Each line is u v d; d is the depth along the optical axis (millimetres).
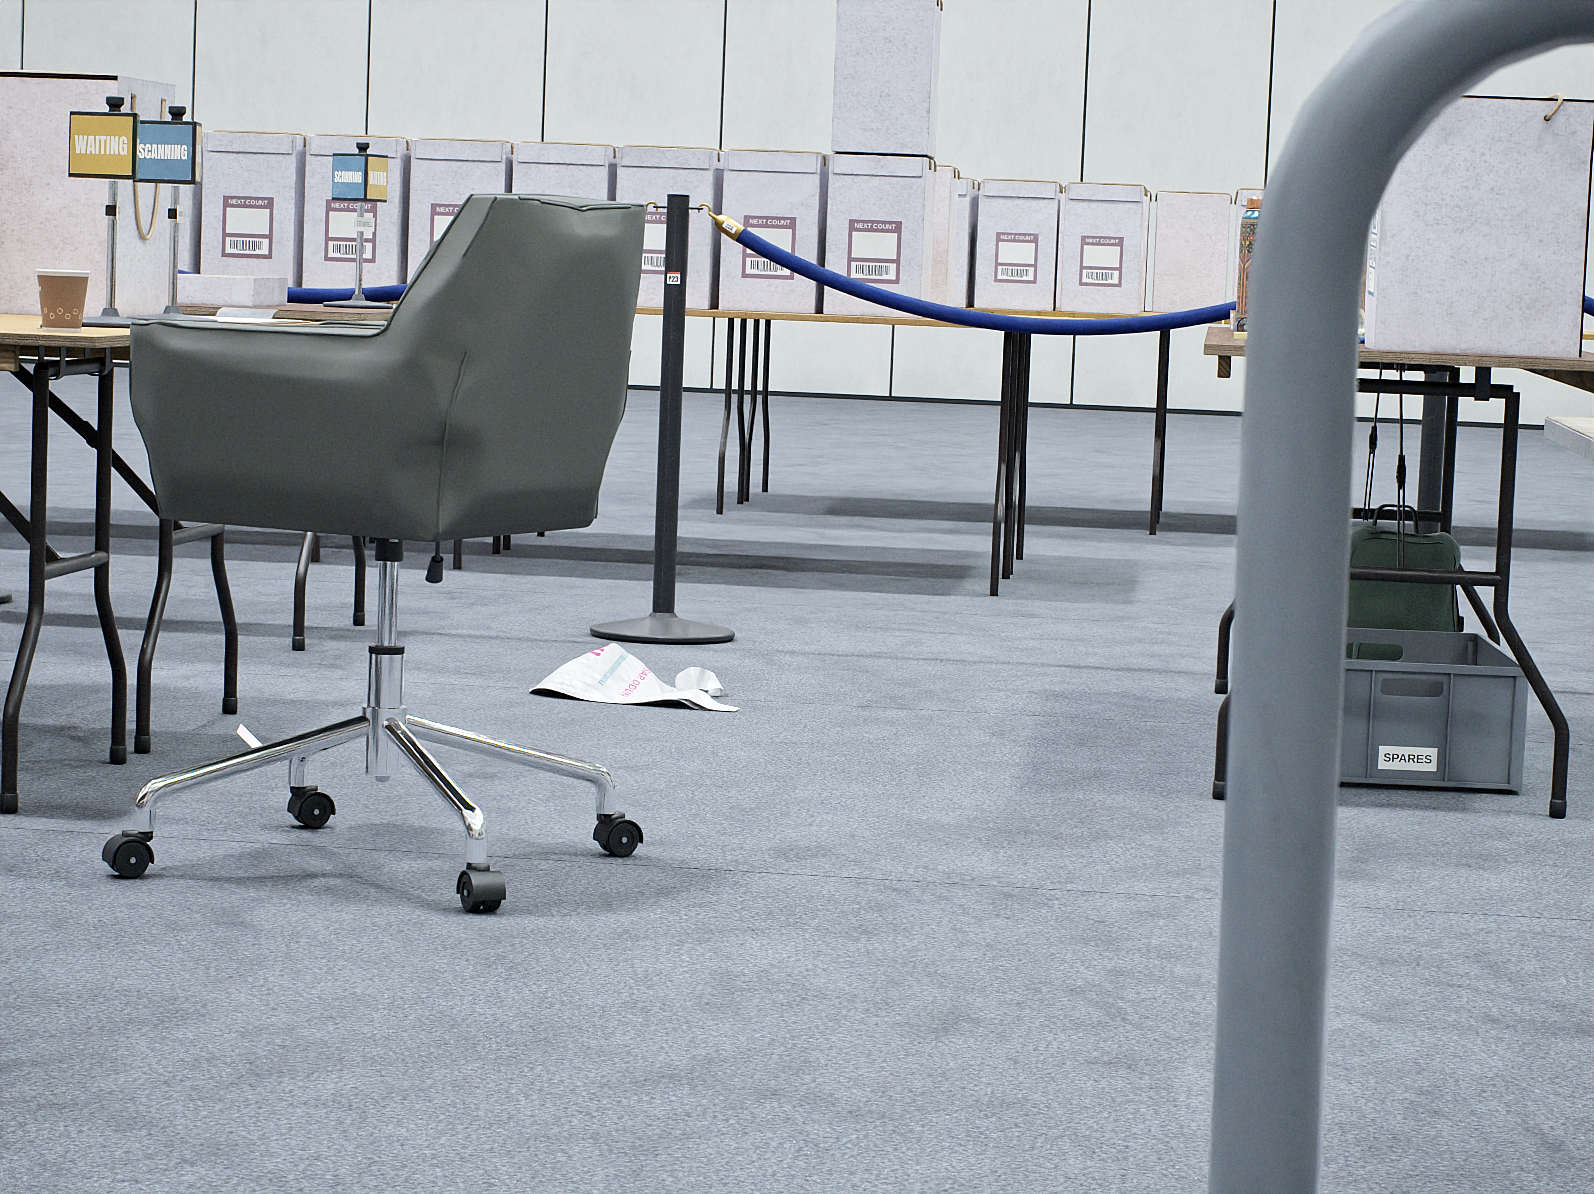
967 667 8019
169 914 4768
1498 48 834
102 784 5852
